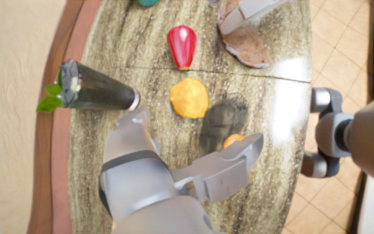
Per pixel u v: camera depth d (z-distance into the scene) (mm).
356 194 829
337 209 855
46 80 203
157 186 64
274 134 239
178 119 285
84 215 284
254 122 249
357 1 906
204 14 288
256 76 255
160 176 70
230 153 100
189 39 241
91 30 268
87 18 260
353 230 796
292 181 225
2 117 151
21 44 158
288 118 235
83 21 253
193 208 51
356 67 893
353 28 907
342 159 886
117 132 99
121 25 340
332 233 844
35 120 192
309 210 916
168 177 73
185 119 282
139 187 62
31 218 187
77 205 267
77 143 272
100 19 273
